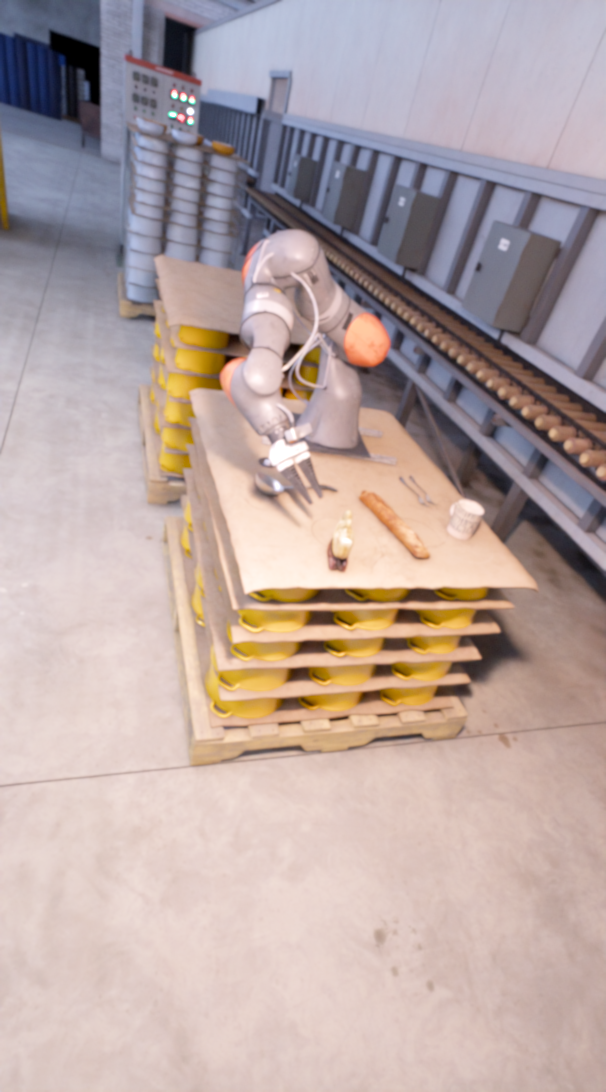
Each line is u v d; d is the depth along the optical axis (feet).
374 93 15.062
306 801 5.847
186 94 20.081
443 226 12.087
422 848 5.733
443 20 12.096
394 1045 4.411
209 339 8.202
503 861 5.828
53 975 4.261
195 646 6.560
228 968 4.543
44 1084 3.821
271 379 4.510
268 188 26.883
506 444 10.093
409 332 11.156
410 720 6.440
